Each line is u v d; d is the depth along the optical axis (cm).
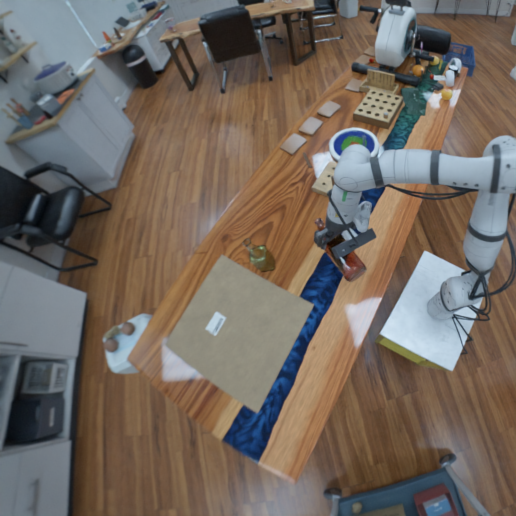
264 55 270.7
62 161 161.3
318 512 93.9
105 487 84.5
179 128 252.2
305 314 88.1
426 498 84.3
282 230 106.4
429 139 136.5
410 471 107.8
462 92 288.9
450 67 164.7
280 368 77.4
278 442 64.3
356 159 53.4
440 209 201.8
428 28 210.1
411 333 92.2
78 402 108.1
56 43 173.8
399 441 117.4
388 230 107.5
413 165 50.0
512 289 166.9
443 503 81.2
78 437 96.4
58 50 177.2
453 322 94.2
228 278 93.7
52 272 149.4
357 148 55.6
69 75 153.2
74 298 129.5
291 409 70.5
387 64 160.6
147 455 99.7
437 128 141.5
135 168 221.1
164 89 298.5
